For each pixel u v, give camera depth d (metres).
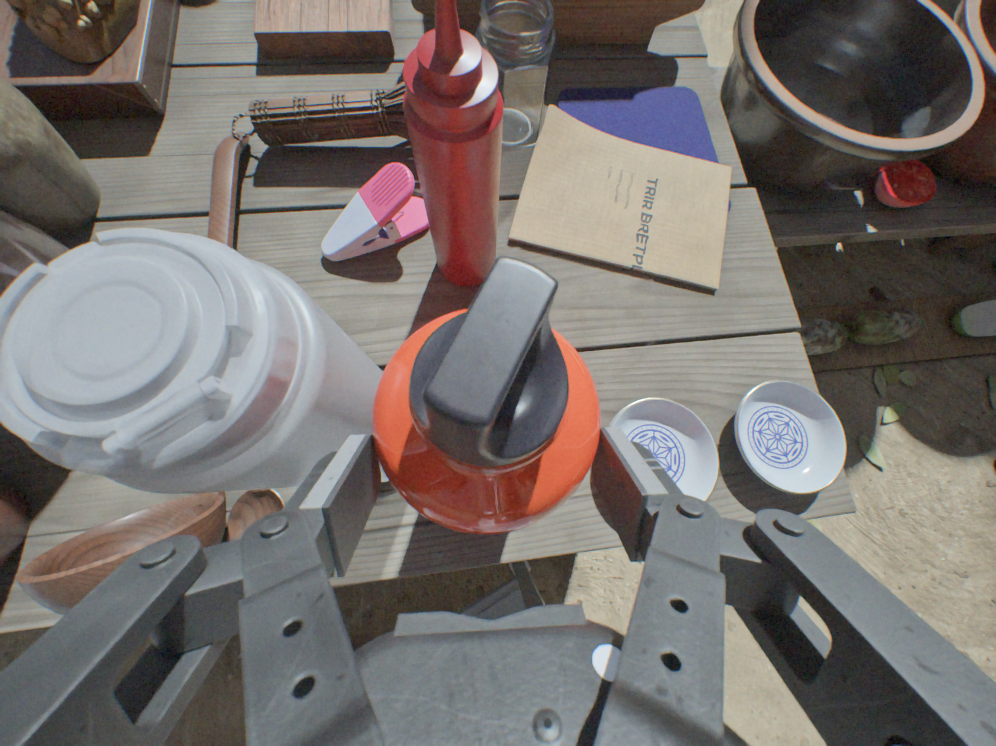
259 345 0.086
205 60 0.384
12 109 0.260
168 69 0.372
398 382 0.105
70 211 0.310
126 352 0.074
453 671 0.051
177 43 0.387
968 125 0.559
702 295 0.353
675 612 0.053
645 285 0.352
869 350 1.019
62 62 0.361
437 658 0.053
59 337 0.074
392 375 0.108
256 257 0.333
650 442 0.308
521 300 0.054
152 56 0.347
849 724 0.057
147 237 0.331
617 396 0.322
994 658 0.851
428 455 0.097
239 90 0.377
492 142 0.202
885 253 1.117
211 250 0.092
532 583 0.571
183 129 0.361
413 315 0.329
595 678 0.050
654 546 0.071
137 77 0.325
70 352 0.074
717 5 1.346
